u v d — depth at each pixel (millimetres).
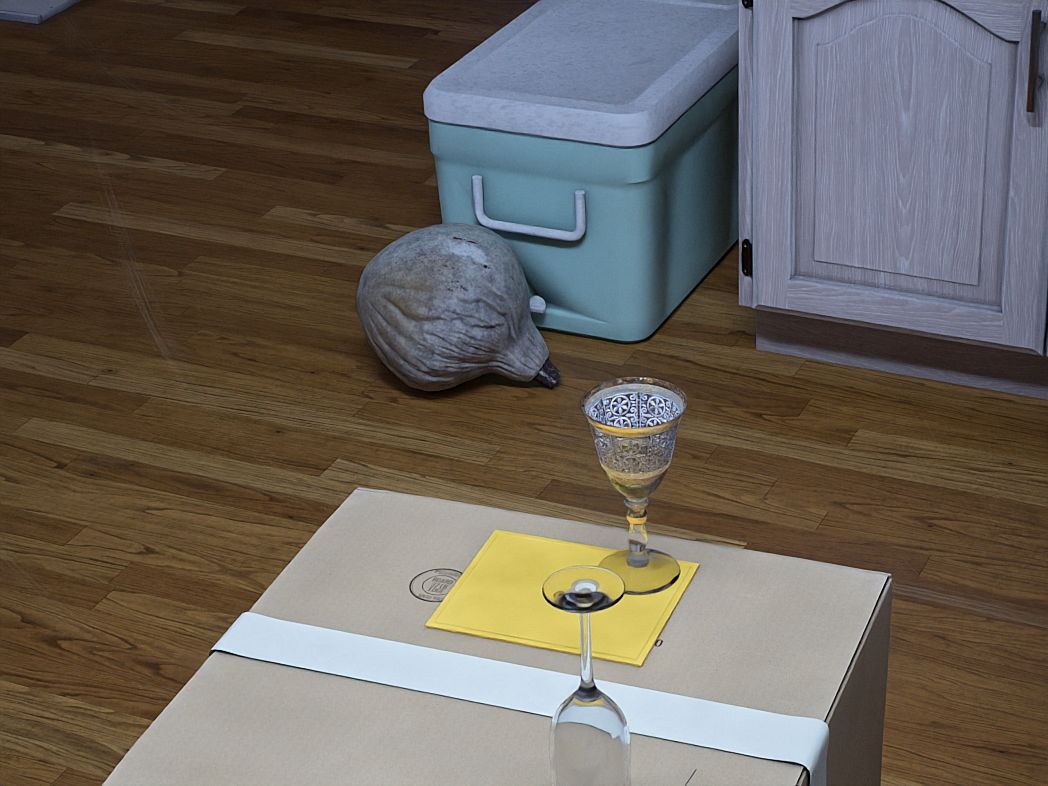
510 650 1920
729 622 1941
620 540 2062
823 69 3136
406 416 3365
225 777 1787
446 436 3308
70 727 2731
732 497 3124
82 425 3386
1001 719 2663
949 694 2710
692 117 3494
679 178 3514
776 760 1775
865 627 1926
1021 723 2655
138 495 3200
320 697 1874
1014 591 2894
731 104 3652
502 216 3503
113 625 2918
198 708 1868
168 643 2877
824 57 3127
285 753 1810
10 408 3442
